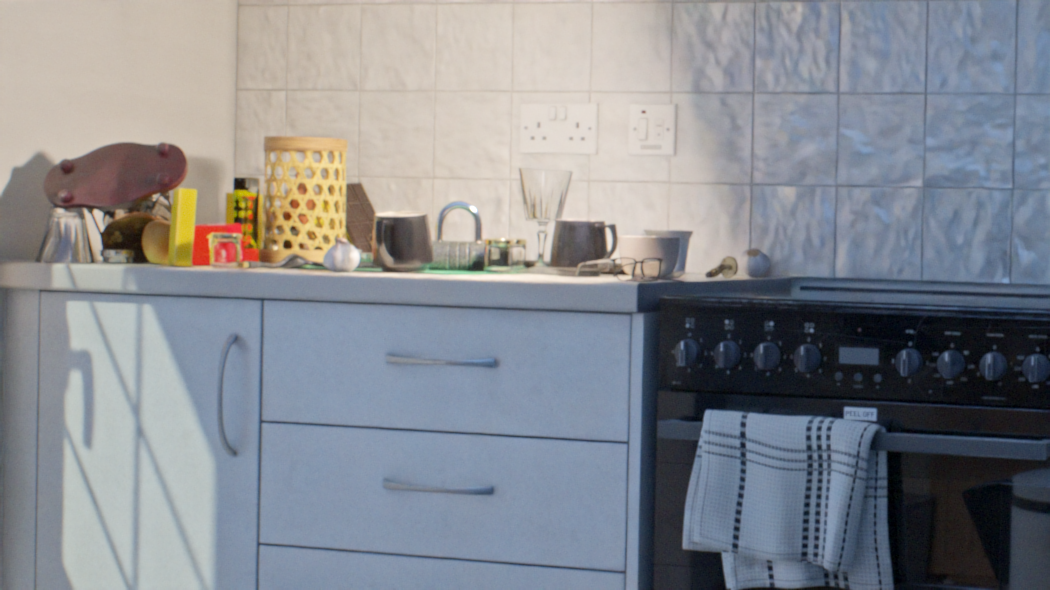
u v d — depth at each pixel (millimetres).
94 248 3473
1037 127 3382
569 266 3188
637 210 3590
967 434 2835
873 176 3465
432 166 3706
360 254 3434
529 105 3637
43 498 3262
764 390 2920
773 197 3517
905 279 3451
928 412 2851
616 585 2977
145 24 3578
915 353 2842
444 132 3697
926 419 2852
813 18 3492
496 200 3669
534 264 3464
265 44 3801
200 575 3180
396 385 3077
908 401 2906
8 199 3280
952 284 3435
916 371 2842
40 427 3262
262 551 3147
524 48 3649
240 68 3818
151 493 3203
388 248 3133
